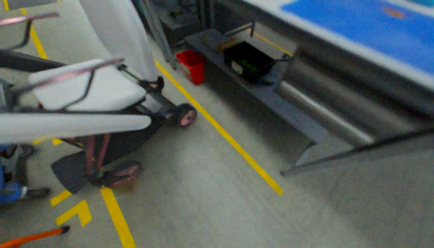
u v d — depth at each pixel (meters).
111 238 0.748
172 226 0.792
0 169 0.730
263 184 0.952
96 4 0.514
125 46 0.569
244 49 1.225
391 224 0.902
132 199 0.844
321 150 1.135
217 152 1.044
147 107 0.958
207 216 0.829
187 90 1.360
